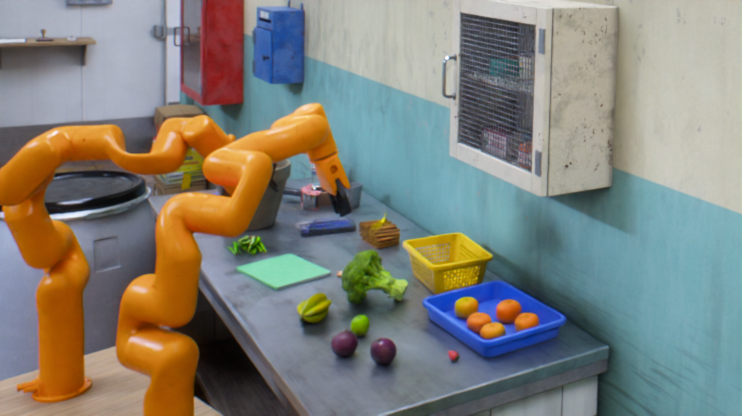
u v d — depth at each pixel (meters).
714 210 1.975
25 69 6.704
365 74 3.590
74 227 2.735
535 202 2.573
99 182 2.994
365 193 3.531
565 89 2.161
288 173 3.087
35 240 2.161
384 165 3.450
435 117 3.086
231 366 3.210
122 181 3.018
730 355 1.942
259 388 3.062
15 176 2.058
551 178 2.158
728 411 1.950
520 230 2.642
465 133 2.544
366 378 2.042
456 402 1.999
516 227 2.660
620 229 2.251
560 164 2.171
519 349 2.220
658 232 2.131
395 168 3.367
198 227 1.915
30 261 2.167
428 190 3.140
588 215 2.362
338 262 2.766
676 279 2.081
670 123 2.089
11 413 2.132
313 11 4.079
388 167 3.420
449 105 2.999
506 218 2.707
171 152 2.116
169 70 7.239
